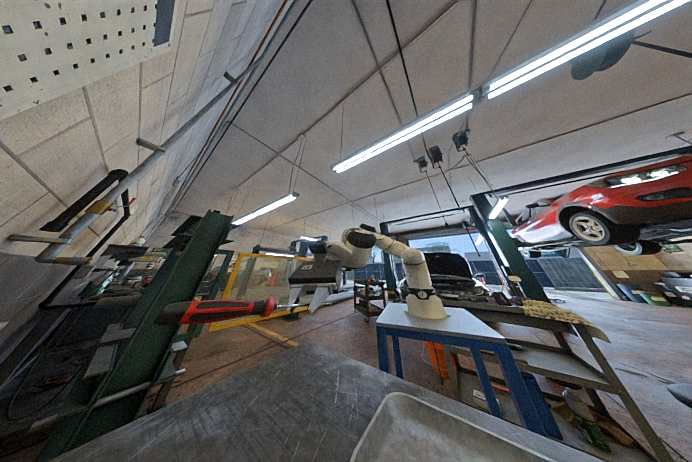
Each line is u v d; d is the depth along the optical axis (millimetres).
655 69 1797
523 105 2191
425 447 165
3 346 691
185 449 170
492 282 8720
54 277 695
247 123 2469
